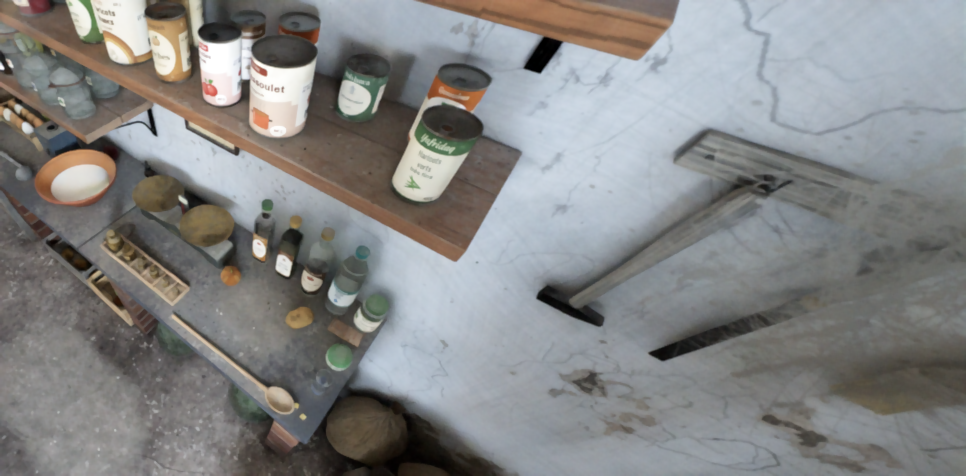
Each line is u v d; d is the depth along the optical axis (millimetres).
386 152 562
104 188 1261
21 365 1839
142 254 1185
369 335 1048
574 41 270
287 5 666
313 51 512
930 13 307
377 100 581
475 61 535
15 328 1957
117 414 1705
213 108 629
